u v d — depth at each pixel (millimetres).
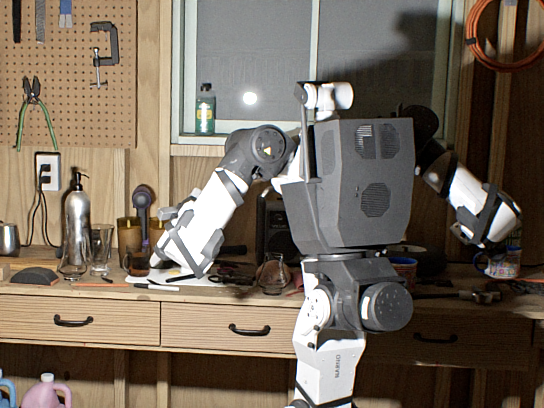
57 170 3349
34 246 3429
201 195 2344
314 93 2448
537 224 3282
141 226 3182
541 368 2764
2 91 3343
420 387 3460
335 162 2288
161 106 3298
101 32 3251
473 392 3346
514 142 3238
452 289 2891
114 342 2893
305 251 2474
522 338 2711
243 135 2349
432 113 2489
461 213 2452
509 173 3261
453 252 3255
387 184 2325
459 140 3177
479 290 2807
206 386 3579
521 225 3099
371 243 2350
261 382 3544
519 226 2831
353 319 2359
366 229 2335
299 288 2849
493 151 3168
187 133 3413
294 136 2389
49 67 3302
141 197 3140
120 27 3238
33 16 3274
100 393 3647
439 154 2484
